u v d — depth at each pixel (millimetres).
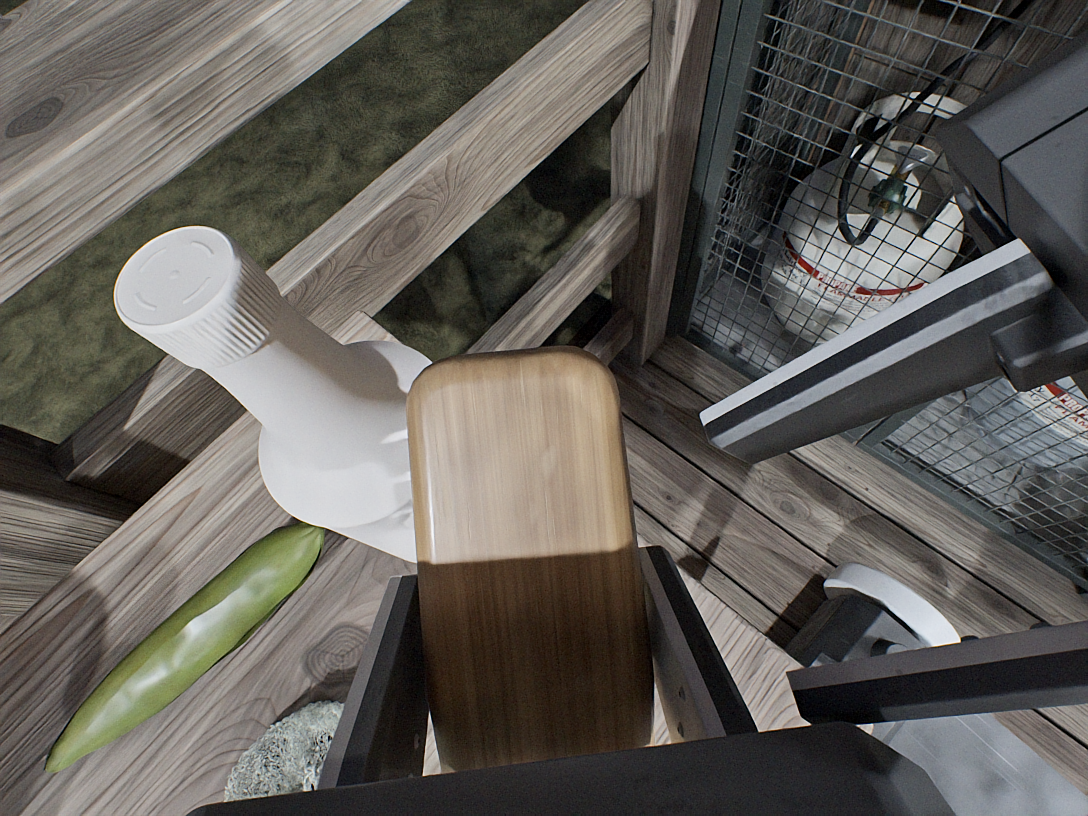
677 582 121
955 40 895
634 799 67
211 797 265
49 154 226
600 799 67
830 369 98
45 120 236
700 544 1058
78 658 301
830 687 86
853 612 809
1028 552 954
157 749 277
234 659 291
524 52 1771
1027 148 74
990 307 82
